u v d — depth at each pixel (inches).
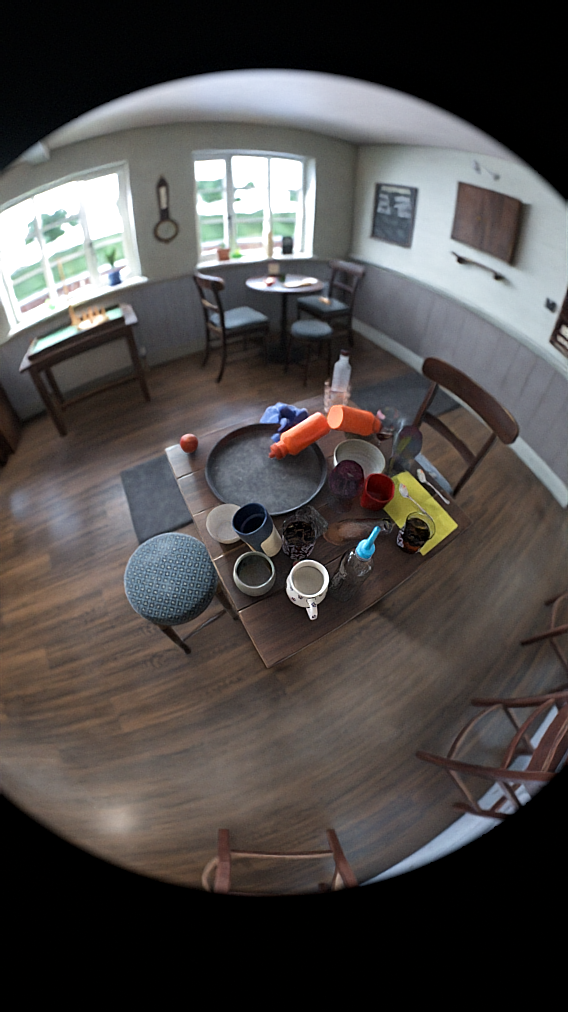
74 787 25.50
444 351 93.24
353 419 31.12
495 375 77.71
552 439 64.92
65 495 67.98
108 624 48.85
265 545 25.14
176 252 80.38
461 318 79.79
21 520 62.38
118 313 75.09
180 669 44.84
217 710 40.57
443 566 56.89
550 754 10.62
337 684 43.51
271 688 43.36
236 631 49.79
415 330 100.85
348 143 62.72
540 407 65.72
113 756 32.36
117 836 19.93
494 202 40.24
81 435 82.66
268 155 65.14
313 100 28.98
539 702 21.78
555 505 66.11
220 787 31.16
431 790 27.26
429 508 30.84
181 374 102.43
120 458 76.13
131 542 60.48
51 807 19.93
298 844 22.92
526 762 22.26
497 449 80.77
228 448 36.03
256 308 112.34
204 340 111.59
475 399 39.19
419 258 80.98
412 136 39.65
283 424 37.39
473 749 30.98
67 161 34.83
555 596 44.80
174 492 68.97
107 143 36.72
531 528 61.55
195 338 109.58
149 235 71.07
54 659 42.46
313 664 45.99
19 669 39.08
